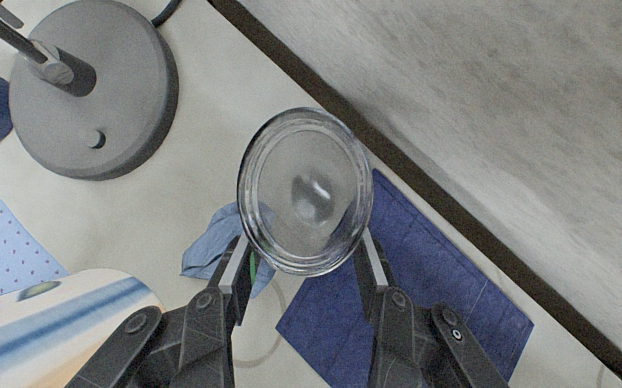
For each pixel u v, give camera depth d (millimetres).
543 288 295
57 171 187
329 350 197
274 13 245
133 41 198
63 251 196
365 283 93
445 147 210
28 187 199
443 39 130
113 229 200
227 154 213
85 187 202
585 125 111
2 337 112
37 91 189
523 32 101
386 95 213
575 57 94
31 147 186
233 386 65
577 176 136
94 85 189
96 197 202
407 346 62
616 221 141
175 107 212
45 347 120
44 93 188
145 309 63
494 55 117
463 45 124
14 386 103
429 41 137
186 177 209
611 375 214
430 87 166
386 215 212
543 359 211
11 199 198
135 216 202
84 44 194
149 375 61
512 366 205
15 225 195
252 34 341
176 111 214
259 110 219
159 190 206
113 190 204
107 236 199
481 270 216
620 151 109
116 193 203
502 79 123
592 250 176
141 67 196
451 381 72
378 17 151
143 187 205
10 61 210
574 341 215
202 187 208
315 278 202
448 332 66
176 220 204
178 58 219
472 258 217
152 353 58
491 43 113
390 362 53
